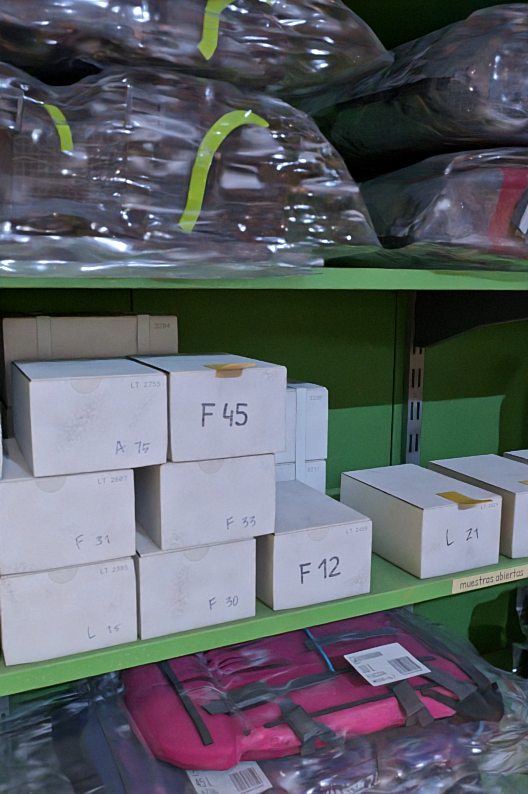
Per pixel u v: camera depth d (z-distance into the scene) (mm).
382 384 1028
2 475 516
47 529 521
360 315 994
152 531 587
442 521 687
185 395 550
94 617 546
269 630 609
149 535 597
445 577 693
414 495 719
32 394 500
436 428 1084
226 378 562
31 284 482
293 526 625
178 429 552
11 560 513
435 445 1089
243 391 571
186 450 558
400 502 707
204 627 589
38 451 508
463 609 1168
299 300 949
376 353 1016
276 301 935
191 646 578
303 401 795
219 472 574
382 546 741
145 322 705
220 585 590
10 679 518
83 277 496
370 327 1004
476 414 1115
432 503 692
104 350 692
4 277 474
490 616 1198
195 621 585
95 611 546
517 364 1136
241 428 575
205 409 559
